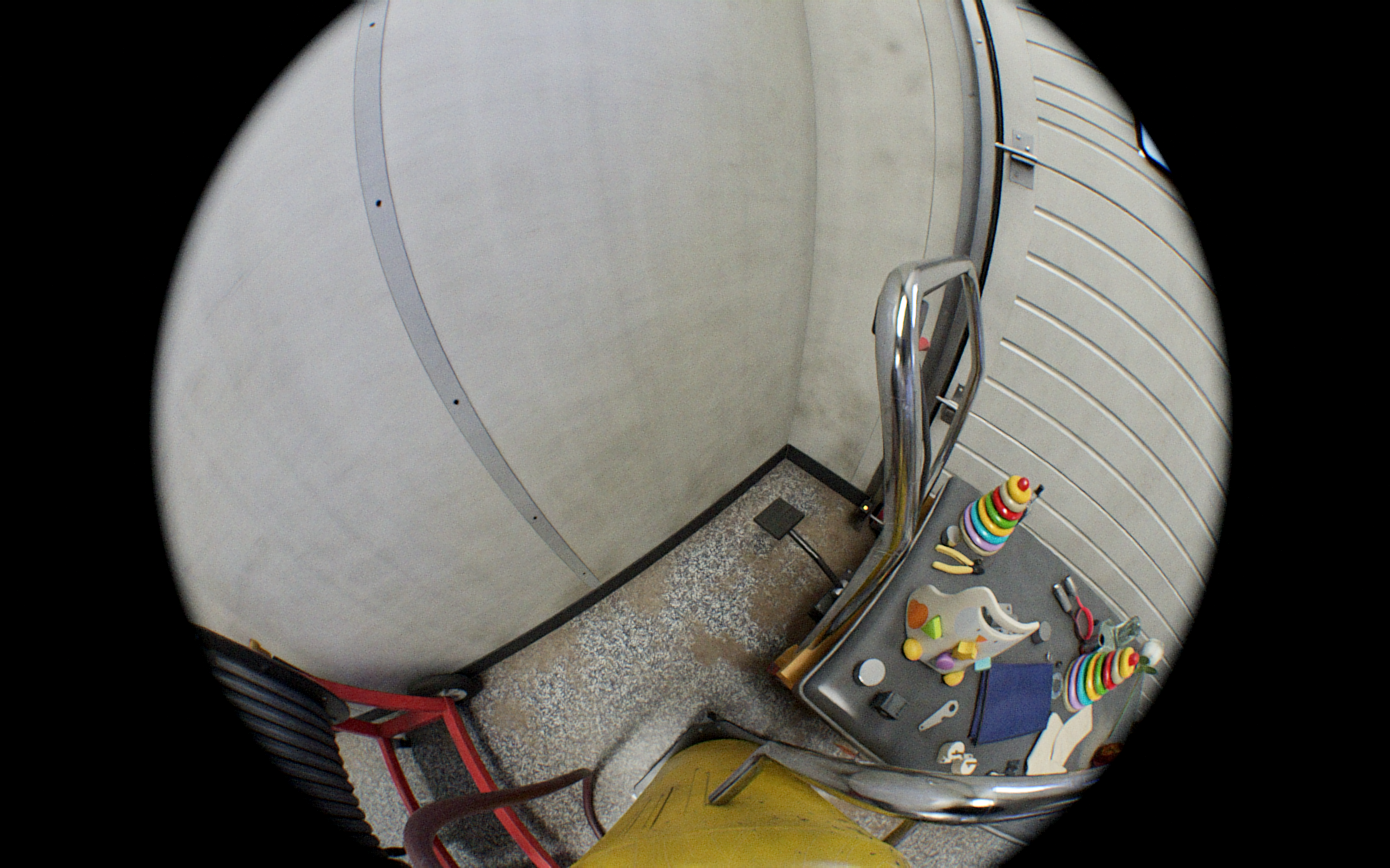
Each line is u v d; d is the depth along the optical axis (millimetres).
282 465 163
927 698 234
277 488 156
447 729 443
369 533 310
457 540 452
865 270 658
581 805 347
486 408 403
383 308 234
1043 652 183
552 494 569
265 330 101
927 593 315
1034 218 230
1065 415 325
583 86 229
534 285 368
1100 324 191
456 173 213
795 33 282
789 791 166
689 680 684
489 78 151
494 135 212
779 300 748
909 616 333
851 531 1001
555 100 225
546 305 395
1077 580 235
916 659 282
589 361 491
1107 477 232
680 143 370
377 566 332
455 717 421
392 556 354
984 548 367
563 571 702
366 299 211
